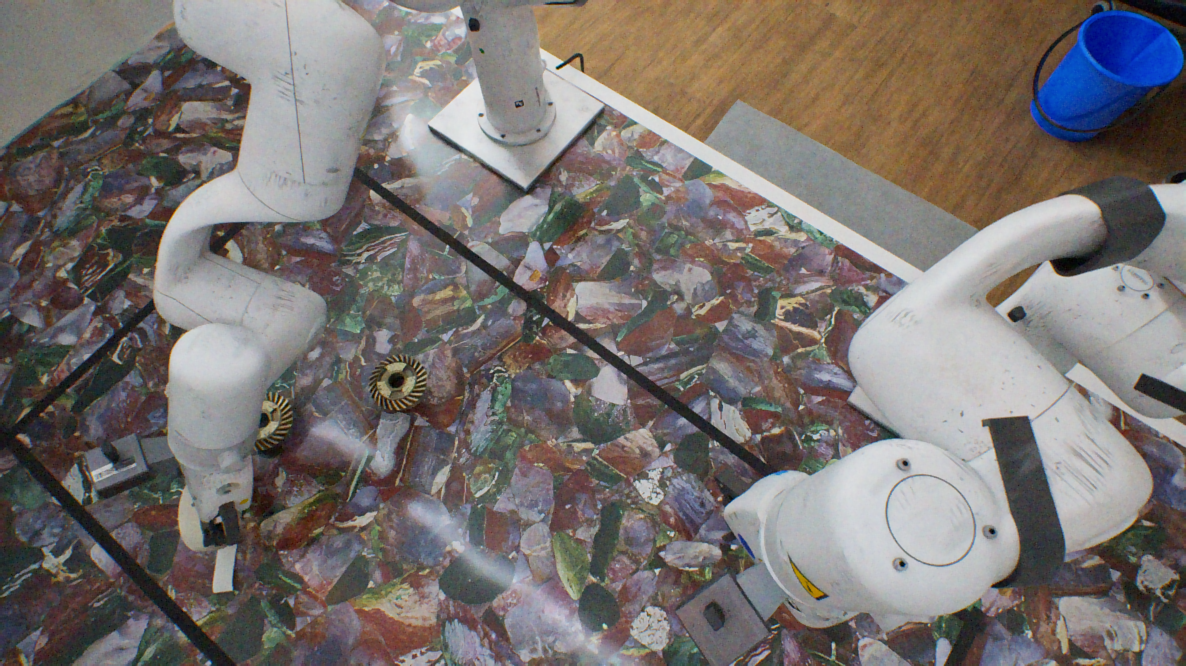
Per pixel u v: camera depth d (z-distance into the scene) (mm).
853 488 275
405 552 772
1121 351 559
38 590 753
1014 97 2010
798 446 826
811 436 831
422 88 1054
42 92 1006
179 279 559
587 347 877
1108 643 739
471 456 818
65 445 820
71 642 732
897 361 308
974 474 277
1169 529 789
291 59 445
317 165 494
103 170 986
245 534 779
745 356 874
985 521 267
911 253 1783
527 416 839
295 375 859
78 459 813
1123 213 280
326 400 845
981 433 289
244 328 559
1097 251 318
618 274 922
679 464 816
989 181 1885
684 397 850
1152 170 1904
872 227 1815
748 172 996
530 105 948
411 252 933
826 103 1995
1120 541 783
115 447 580
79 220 950
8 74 957
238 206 509
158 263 541
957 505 268
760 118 1964
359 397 847
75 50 1008
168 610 745
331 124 477
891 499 269
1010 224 300
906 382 306
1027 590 760
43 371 858
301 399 846
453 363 867
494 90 910
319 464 813
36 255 927
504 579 761
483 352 873
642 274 922
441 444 824
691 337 884
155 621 741
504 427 833
